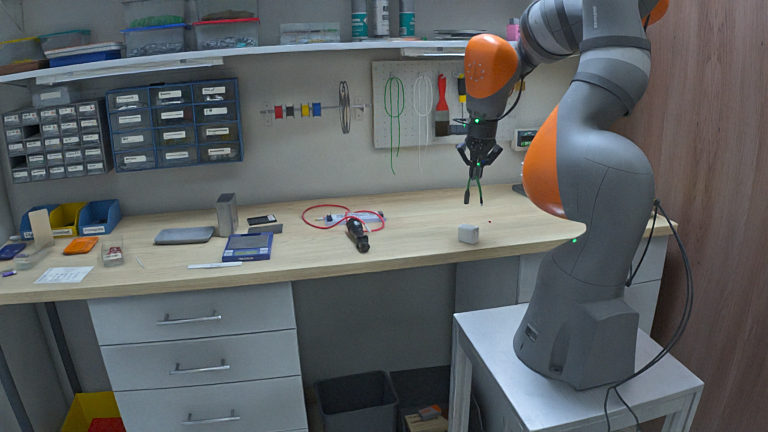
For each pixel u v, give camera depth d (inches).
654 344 39.67
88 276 50.36
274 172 72.40
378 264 53.97
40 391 67.15
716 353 57.91
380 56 70.54
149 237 61.21
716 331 57.95
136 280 49.58
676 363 36.84
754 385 51.35
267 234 59.40
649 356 38.13
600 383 35.03
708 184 58.23
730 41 51.48
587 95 34.56
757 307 51.22
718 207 56.85
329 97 70.83
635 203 32.19
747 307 52.77
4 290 46.63
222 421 55.47
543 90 77.18
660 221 62.46
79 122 59.13
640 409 33.31
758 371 50.83
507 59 46.45
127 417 54.73
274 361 56.37
